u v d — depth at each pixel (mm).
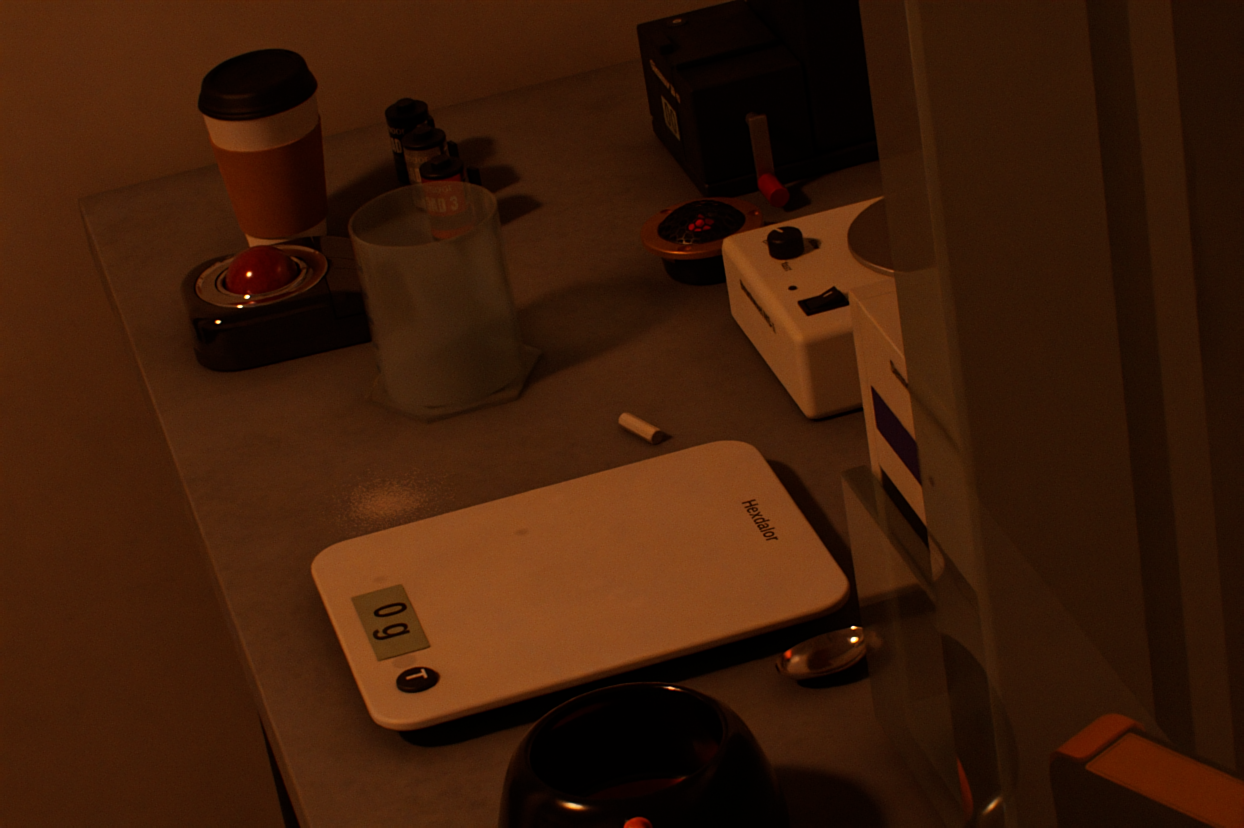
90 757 2347
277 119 1984
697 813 1409
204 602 2320
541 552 1673
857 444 1754
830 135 2017
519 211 2045
